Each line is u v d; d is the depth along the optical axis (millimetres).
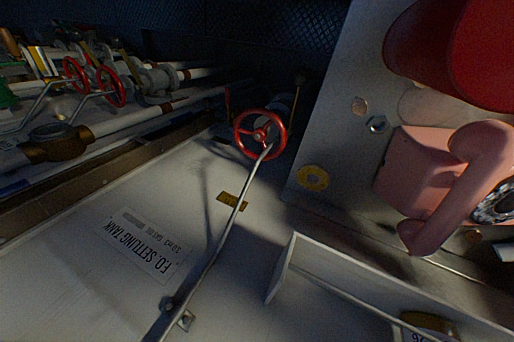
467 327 195
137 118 534
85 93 669
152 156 491
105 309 234
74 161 406
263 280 288
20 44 750
